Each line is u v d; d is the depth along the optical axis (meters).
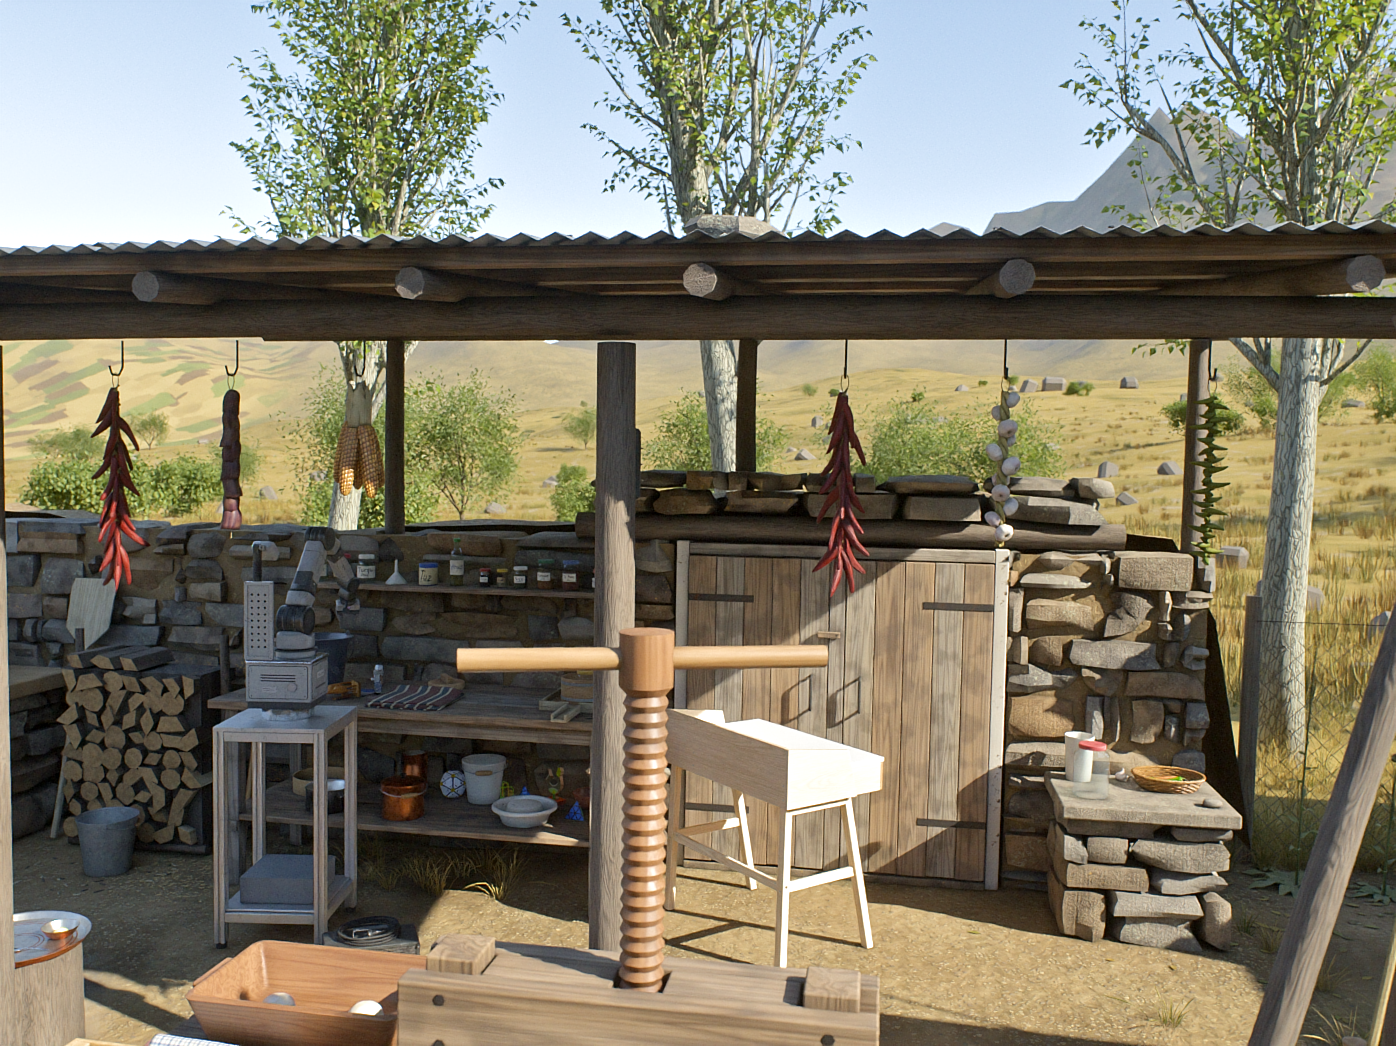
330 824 4.866
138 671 5.327
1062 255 2.308
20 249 2.654
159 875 5.051
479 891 4.940
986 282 2.642
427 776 5.494
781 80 7.822
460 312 2.761
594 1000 1.435
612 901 2.777
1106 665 4.920
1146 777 4.660
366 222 8.515
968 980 4.155
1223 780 5.507
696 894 4.953
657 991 1.482
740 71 7.614
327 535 4.585
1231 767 5.319
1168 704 4.909
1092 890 4.526
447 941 1.555
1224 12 7.024
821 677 5.123
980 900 4.939
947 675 5.026
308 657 4.408
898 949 4.417
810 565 5.106
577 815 4.946
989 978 4.174
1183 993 4.075
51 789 5.695
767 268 3.167
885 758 5.091
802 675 5.137
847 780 4.275
